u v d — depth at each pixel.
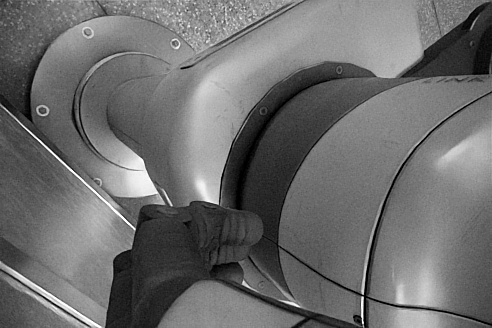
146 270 0.055
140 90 0.488
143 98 0.441
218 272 0.131
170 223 0.075
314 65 0.186
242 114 0.172
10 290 0.180
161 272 0.054
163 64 0.770
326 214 0.121
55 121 0.770
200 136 0.163
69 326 0.200
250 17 1.000
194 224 0.087
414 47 0.226
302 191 0.135
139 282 0.055
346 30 0.193
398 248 0.101
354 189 0.113
